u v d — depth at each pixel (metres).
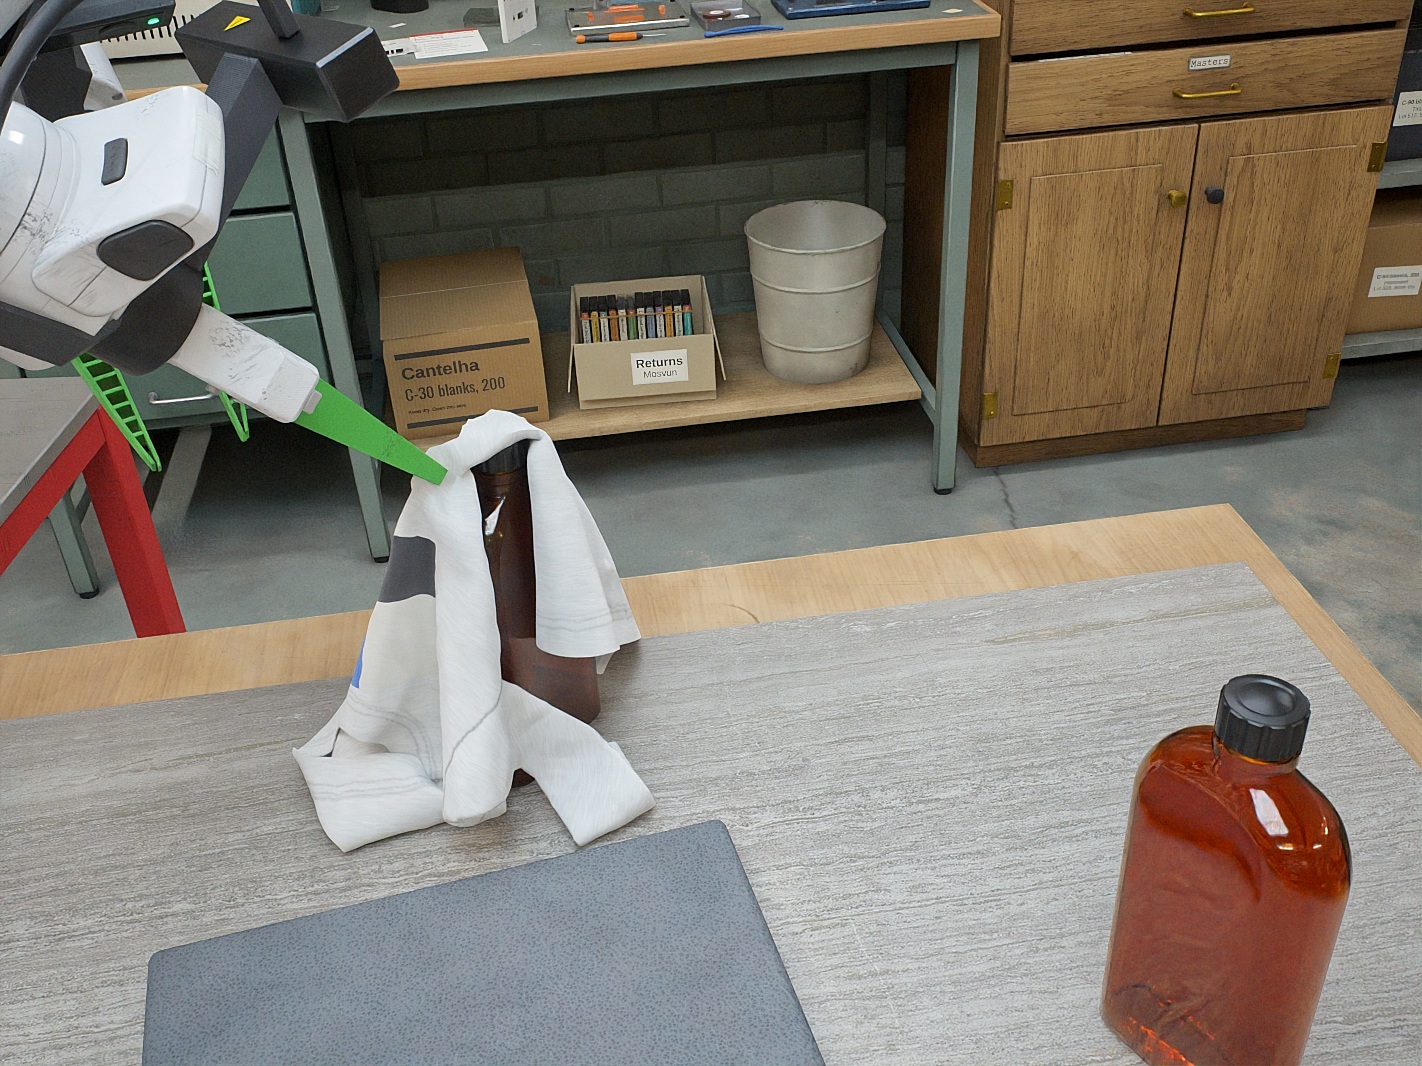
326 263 2.175
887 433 2.778
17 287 0.506
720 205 2.849
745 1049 0.632
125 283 0.520
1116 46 2.379
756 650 0.909
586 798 0.773
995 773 0.802
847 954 0.699
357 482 2.385
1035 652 0.893
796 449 2.743
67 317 0.522
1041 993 0.674
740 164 2.810
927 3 2.145
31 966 0.719
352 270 2.707
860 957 0.697
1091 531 1.011
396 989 0.670
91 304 0.520
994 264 2.373
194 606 2.396
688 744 0.836
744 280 2.940
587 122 2.718
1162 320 2.478
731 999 0.655
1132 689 0.858
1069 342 2.470
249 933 0.704
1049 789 0.789
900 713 0.850
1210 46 2.228
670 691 0.879
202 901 0.751
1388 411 2.751
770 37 2.060
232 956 0.692
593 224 2.830
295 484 2.727
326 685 0.901
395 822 0.774
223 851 0.781
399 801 0.773
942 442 2.511
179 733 0.869
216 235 0.581
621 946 0.685
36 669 0.936
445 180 2.739
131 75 2.051
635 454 2.759
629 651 0.915
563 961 0.679
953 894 0.729
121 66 2.099
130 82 2.017
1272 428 2.697
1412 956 0.681
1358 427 2.705
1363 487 2.525
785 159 2.818
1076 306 2.434
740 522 2.531
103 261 0.508
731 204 2.852
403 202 2.751
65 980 0.711
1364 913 0.705
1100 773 0.798
